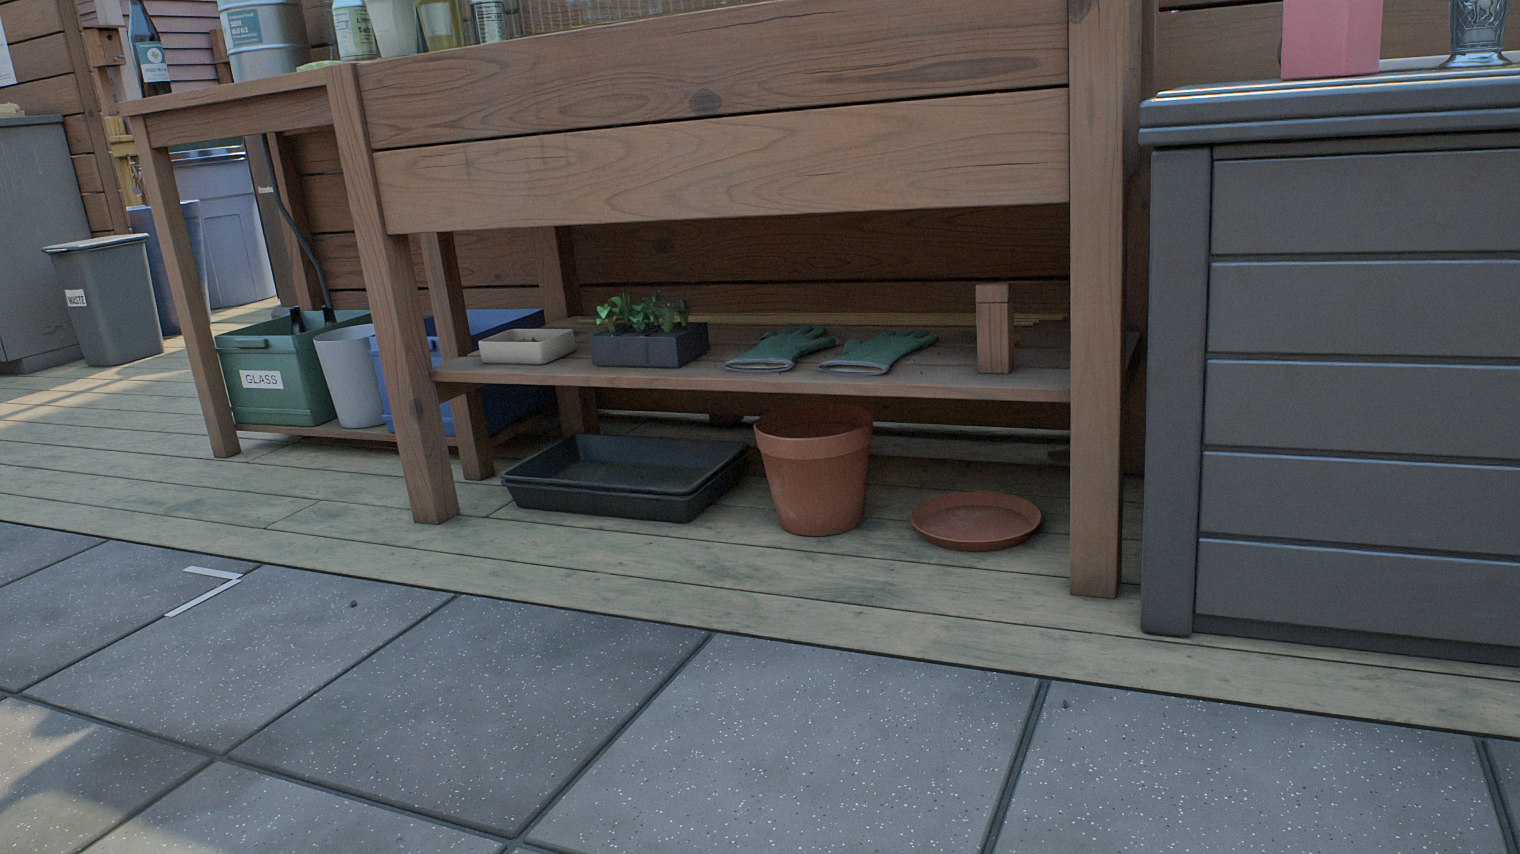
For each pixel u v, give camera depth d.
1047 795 0.972
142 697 1.305
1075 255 1.210
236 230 4.742
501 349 1.747
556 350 1.745
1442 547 1.069
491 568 1.604
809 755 1.069
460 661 1.327
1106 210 1.180
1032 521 1.568
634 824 0.988
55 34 3.685
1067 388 1.316
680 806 1.008
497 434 2.074
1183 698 1.101
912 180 1.273
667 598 1.449
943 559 1.489
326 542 1.773
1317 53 1.116
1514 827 0.864
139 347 3.674
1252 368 1.095
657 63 1.366
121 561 1.774
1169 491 1.166
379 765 1.117
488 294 2.356
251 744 1.177
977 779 1.006
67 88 3.639
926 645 1.260
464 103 1.514
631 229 2.144
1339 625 1.140
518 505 1.843
